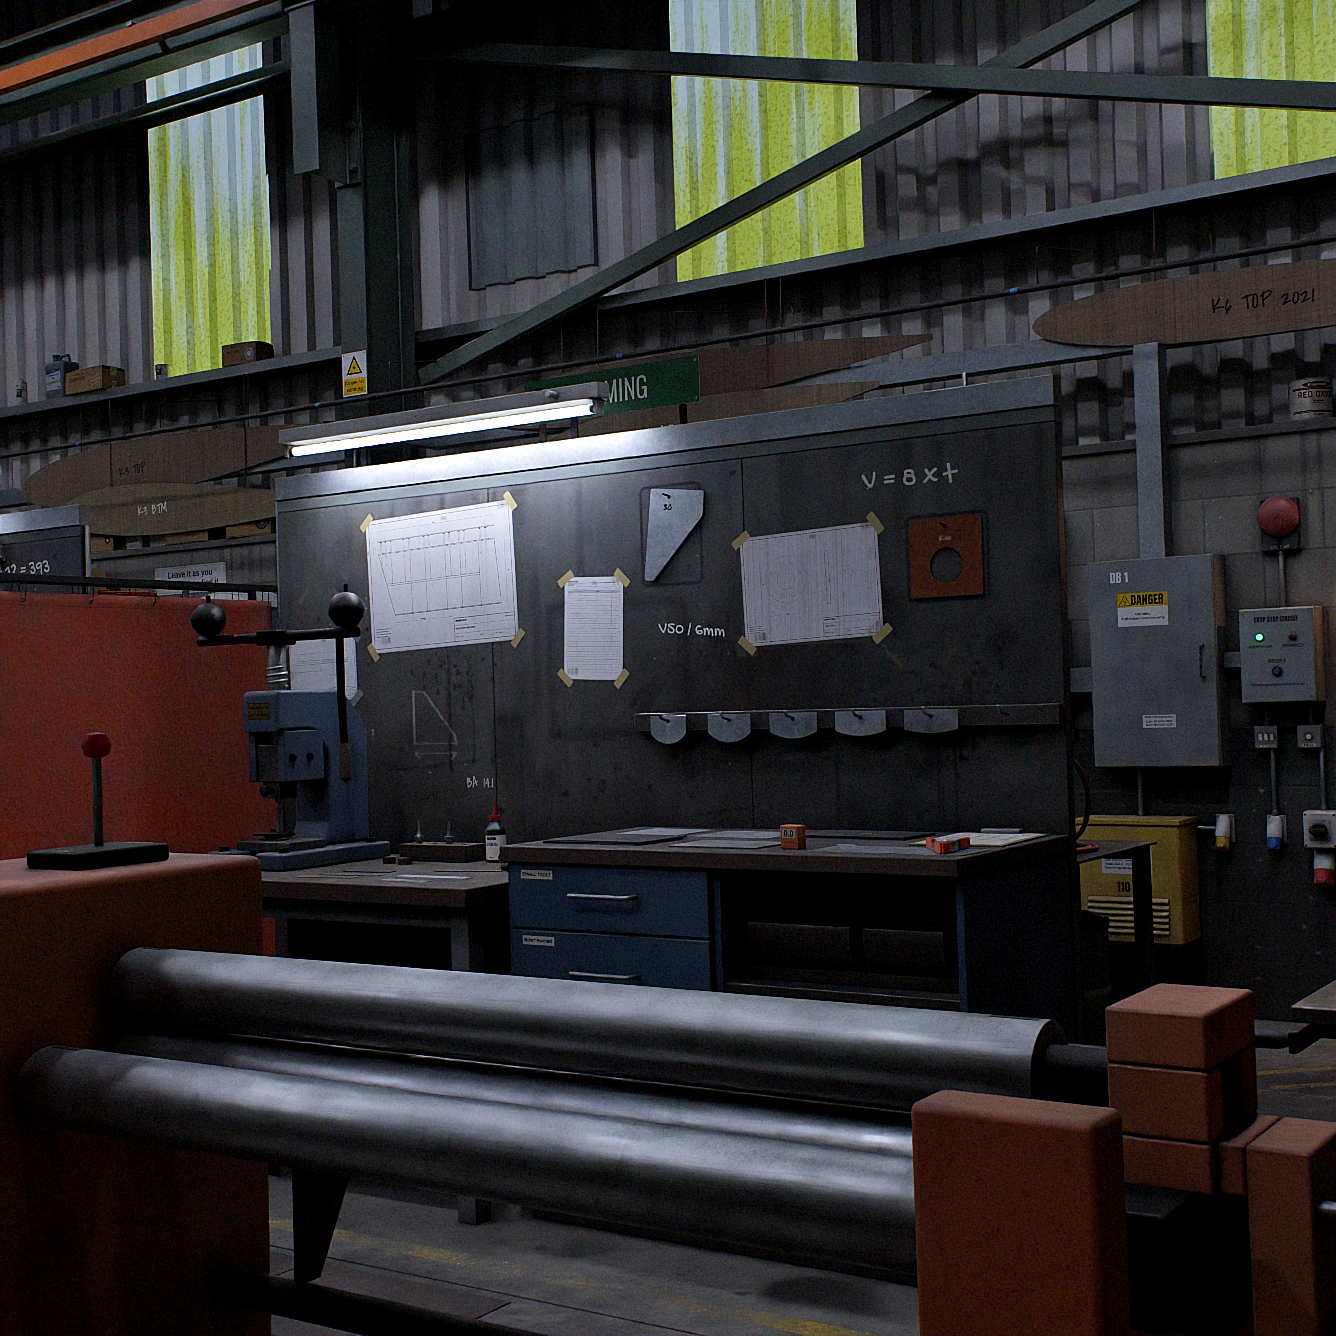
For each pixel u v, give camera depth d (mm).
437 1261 4212
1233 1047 1592
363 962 5644
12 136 11554
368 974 2142
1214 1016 1551
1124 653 7025
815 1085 1776
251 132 10306
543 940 4444
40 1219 2307
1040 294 7598
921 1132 1362
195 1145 2080
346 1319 2380
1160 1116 1552
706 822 4918
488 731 5358
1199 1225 1494
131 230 10895
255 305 10290
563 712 5198
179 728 6582
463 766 5413
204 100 10478
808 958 4147
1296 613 6677
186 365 10620
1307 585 6781
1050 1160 1303
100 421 11059
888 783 4604
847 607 4670
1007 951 4002
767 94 8403
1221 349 7167
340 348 9636
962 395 4482
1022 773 4397
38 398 11400
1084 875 7025
